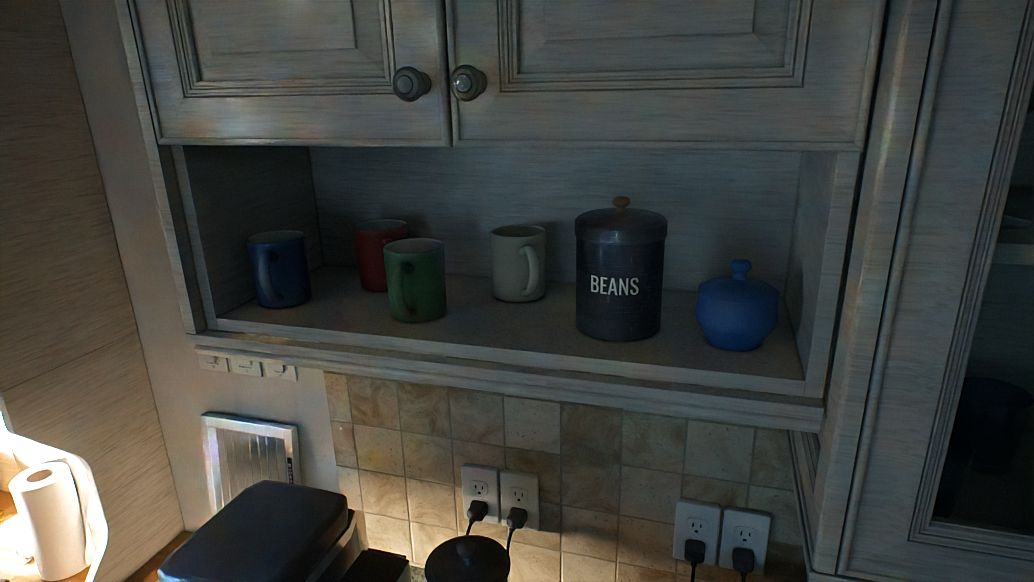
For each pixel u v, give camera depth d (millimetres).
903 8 473
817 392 654
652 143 601
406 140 675
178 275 835
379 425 1195
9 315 1069
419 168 987
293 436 1253
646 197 898
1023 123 480
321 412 1238
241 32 694
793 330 776
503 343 763
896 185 509
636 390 692
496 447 1131
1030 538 578
